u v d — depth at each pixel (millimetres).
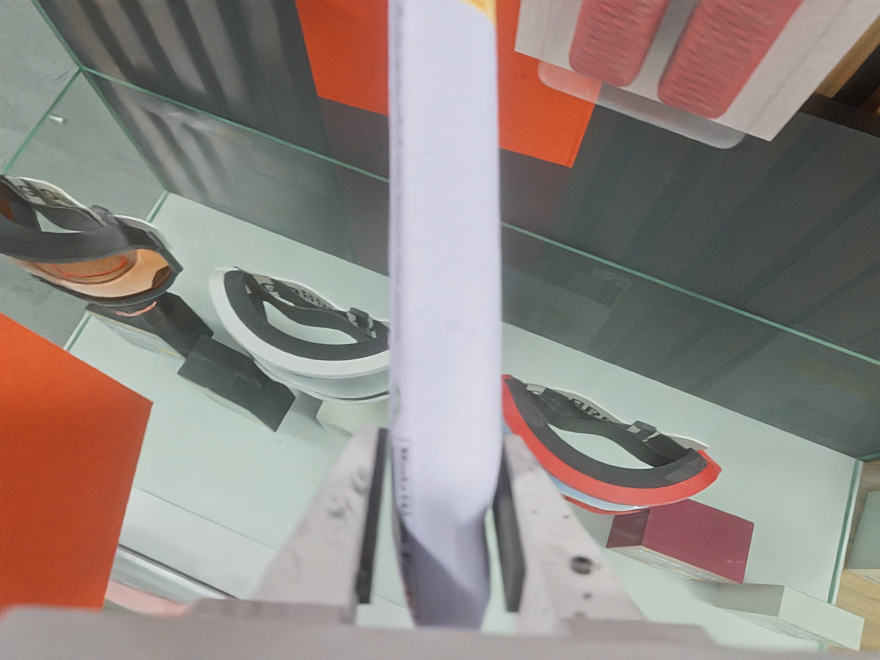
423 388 90
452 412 90
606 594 71
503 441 108
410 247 93
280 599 66
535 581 76
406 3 98
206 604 61
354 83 332
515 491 94
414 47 96
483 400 91
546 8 198
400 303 94
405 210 94
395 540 98
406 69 96
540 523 84
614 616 68
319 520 80
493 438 92
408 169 95
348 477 91
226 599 61
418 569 88
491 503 103
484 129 95
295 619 60
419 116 95
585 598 70
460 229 93
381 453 102
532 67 284
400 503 91
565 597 70
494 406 92
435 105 95
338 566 72
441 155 95
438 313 91
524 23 208
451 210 94
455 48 96
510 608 83
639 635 62
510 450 104
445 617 87
